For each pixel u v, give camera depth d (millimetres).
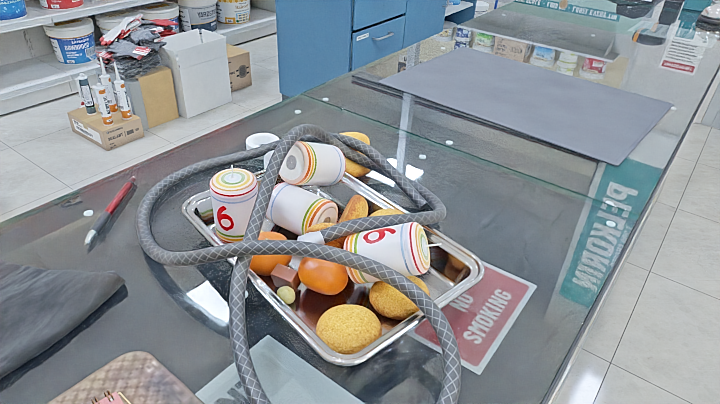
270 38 4539
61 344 486
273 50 4280
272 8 4741
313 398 448
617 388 1679
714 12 1482
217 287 556
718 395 1671
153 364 403
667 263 2209
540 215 690
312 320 508
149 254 555
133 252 597
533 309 547
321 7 2821
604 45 1325
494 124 915
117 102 3002
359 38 2843
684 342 1850
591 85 1057
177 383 389
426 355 492
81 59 3455
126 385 386
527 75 1091
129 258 589
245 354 446
